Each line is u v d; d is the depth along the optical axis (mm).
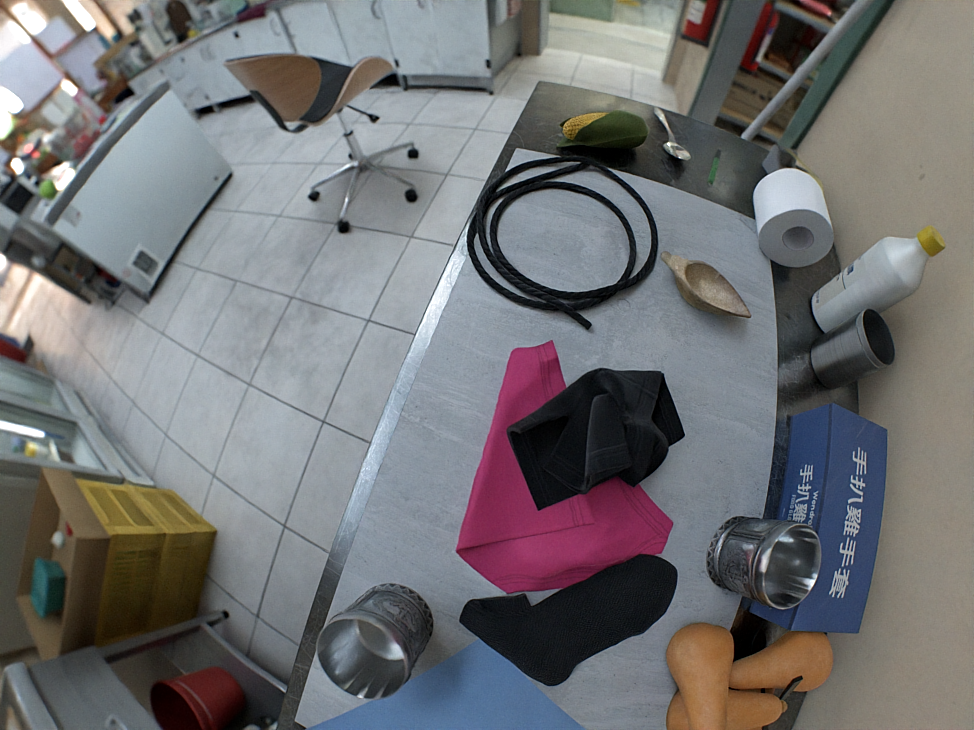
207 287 1427
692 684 165
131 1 1405
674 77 1709
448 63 1594
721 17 828
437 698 231
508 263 380
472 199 1427
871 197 283
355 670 201
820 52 275
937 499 134
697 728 132
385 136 1683
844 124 320
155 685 450
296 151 1750
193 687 497
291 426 1131
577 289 371
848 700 122
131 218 1167
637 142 423
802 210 275
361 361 1197
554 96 522
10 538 370
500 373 345
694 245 381
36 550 435
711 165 437
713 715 133
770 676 154
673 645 205
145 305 1464
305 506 1026
